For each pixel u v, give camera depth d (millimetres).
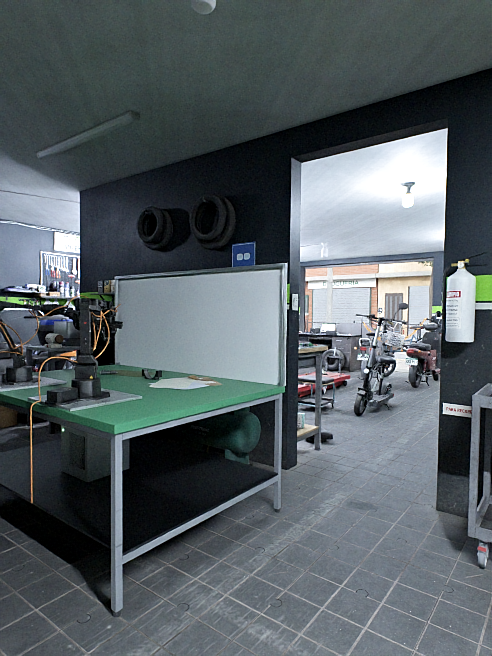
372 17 1851
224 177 3317
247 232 3196
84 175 4000
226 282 2616
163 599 1647
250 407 3222
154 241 3670
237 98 2553
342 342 8651
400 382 7207
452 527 2236
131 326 3200
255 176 3138
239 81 2367
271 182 3054
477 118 2258
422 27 1911
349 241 7347
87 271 4476
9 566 1849
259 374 2480
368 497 2596
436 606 1623
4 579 1759
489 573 1836
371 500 2554
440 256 8305
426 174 3870
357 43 2028
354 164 3636
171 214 3686
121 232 4112
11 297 6013
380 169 3752
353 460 3263
